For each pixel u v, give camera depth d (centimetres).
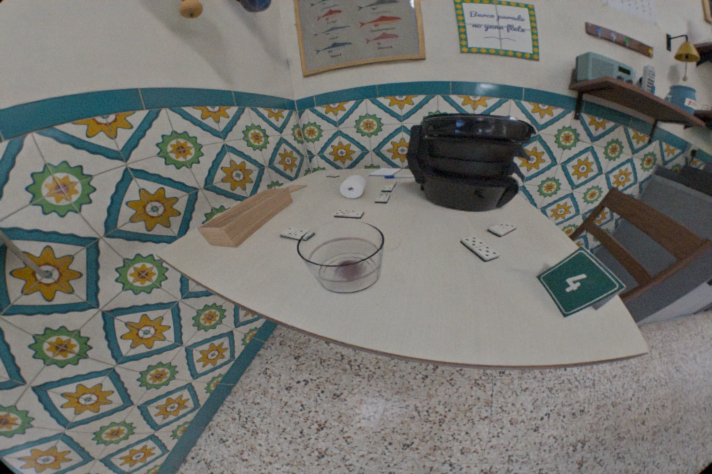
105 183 16.8
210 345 40.1
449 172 25.3
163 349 25.8
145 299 25.4
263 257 21.1
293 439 26.2
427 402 38.3
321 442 25.9
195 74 23.0
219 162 41.6
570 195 53.1
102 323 14.6
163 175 28.2
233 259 21.1
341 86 53.6
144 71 12.6
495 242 19.6
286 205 36.5
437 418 31.6
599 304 7.8
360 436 28.3
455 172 24.5
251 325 58.9
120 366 13.9
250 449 19.4
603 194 44.3
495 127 16.0
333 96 57.5
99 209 16.6
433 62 38.3
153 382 19.0
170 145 27.3
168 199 30.7
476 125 16.8
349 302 14.4
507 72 32.1
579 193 50.4
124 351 16.6
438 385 43.9
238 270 19.0
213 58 23.8
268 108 51.1
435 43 32.1
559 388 26.3
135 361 17.8
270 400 40.6
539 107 36.6
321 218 29.8
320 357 59.8
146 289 26.0
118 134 15.8
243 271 18.8
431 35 29.8
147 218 26.6
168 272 31.9
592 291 7.7
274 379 49.4
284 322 12.8
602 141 31.8
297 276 17.7
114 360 13.4
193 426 19.8
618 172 34.7
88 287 14.0
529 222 23.0
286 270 18.7
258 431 27.3
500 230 20.7
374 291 15.3
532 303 11.2
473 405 33.2
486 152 19.8
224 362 43.3
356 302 14.3
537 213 25.4
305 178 62.2
